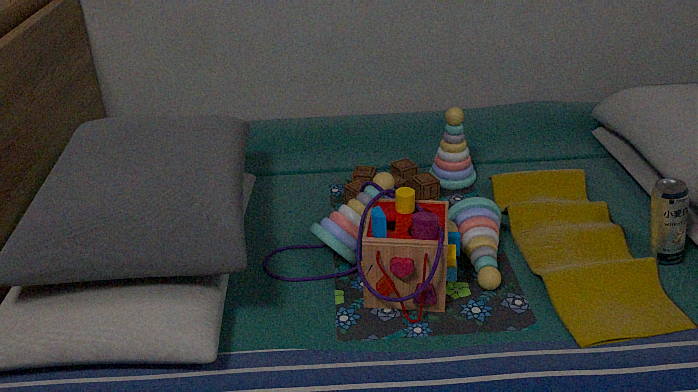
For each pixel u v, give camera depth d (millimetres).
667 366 1090
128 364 1145
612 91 2095
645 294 1246
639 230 1447
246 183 1547
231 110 2063
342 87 2044
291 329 1209
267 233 1491
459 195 1604
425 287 1166
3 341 1087
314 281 1331
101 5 1887
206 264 1101
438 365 1112
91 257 1085
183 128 1450
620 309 1214
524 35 1991
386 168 1740
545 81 2067
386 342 1170
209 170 1277
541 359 1113
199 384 1090
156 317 1102
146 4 1892
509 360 1114
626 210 1520
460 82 2055
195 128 1454
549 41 2004
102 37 1932
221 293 1204
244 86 2026
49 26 1654
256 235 1485
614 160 1735
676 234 1289
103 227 1107
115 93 2017
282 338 1189
